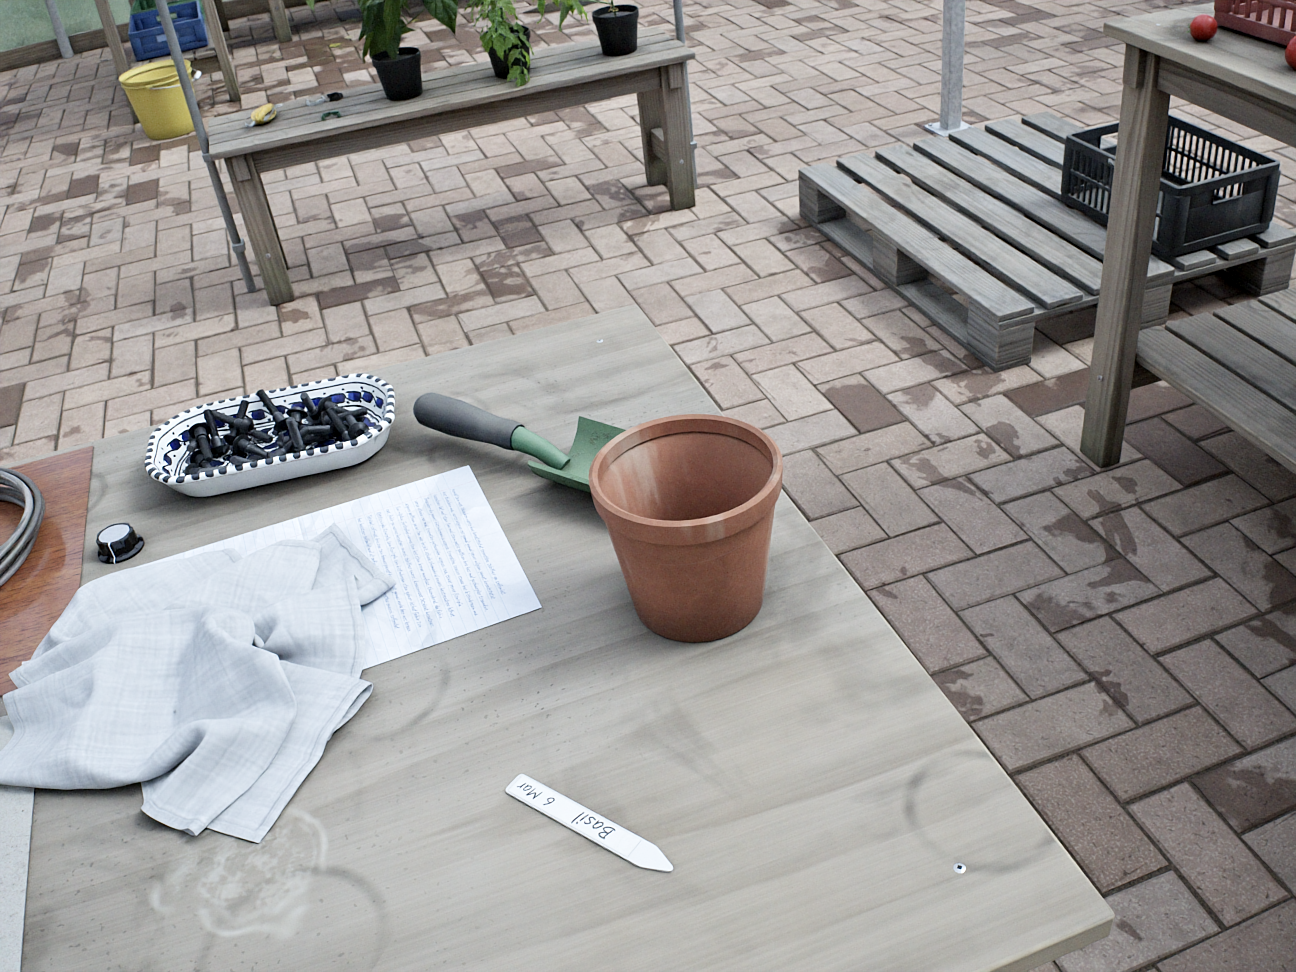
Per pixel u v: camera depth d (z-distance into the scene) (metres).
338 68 5.154
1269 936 1.413
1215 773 1.628
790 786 0.701
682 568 0.755
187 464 1.055
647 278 3.111
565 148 3.998
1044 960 0.607
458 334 2.962
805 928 0.623
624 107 4.297
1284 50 1.644
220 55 4.779
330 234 3.589
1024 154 3.164
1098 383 2.156
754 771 0.713
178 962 0.644
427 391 1.135
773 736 0.734
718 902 0.642
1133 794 1.617
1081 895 0.620
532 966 0.622
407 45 5.334
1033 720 1.747
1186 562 1.992
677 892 0.650
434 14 2.913
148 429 1.131
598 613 0.845
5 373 3.062
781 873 0.653
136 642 0.821
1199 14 1.817
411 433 1.075
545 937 0.636
